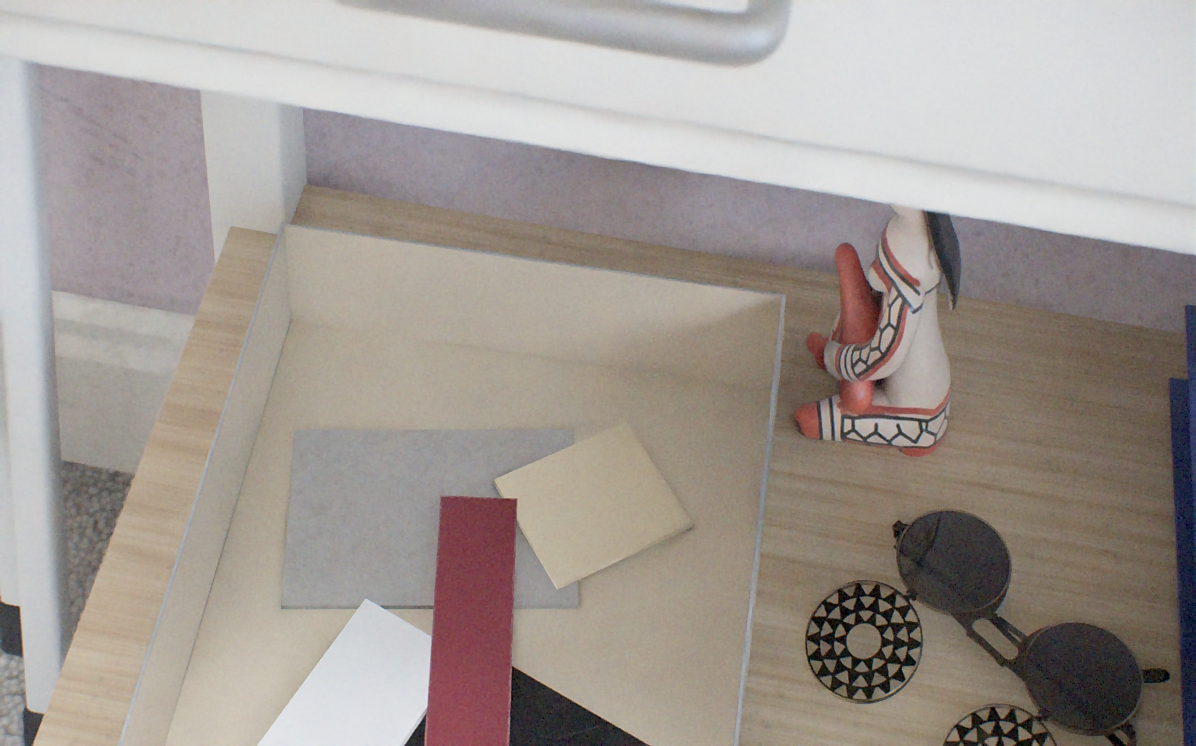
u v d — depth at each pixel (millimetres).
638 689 996
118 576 1033
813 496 1070
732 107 563
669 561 1041
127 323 1326
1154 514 1067
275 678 996
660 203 1214
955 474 1081
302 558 1034
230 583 1029
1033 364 1127
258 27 578
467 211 1242
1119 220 563
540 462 1070
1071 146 551
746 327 1091
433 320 1120
